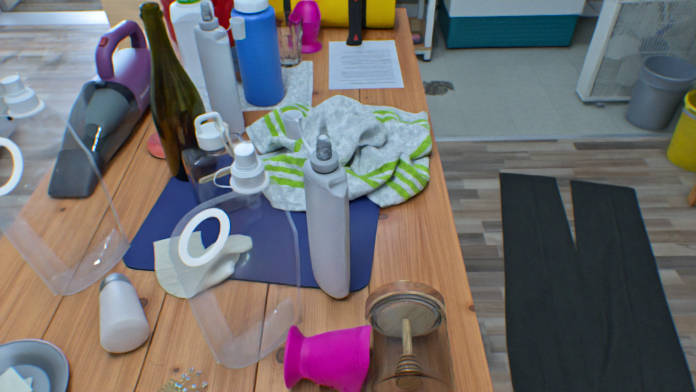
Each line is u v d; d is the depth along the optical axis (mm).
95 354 649
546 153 2179
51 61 2864
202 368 632
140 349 653
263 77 1019
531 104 2469
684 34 2222
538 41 2872
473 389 607
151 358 643
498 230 1844
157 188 887
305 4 1268
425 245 779
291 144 904
